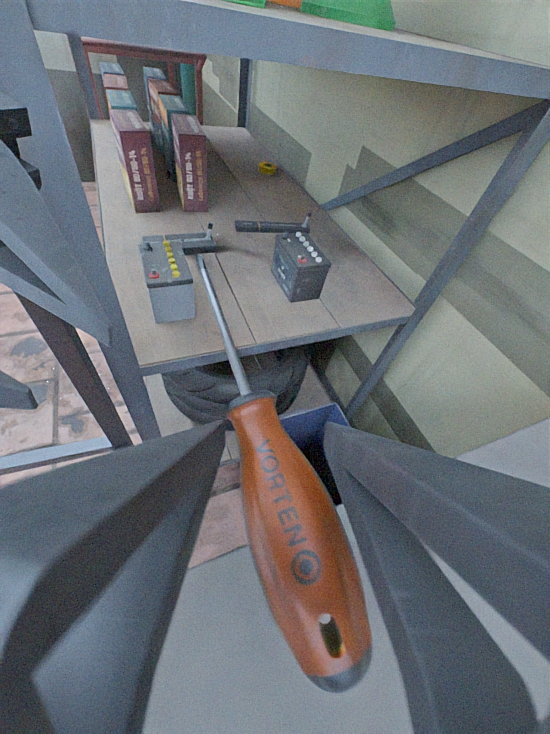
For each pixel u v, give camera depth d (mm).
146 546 65
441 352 661
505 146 477
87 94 1086
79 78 1049
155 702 113
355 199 815
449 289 614
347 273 715
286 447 90
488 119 491
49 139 234
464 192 549
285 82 1014
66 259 96
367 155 745
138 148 658
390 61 279
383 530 70
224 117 1621
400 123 642
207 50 231
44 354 1187
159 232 716
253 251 720
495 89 336
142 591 58
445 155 548
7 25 188
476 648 52
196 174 732
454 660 51
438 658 51
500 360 549
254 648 126
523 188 466
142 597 57
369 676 126
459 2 496
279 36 239
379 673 127
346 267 731
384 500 62
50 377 1128
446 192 580
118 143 691
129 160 667
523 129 437
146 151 668
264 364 1177
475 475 52
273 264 649
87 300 96
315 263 561
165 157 957
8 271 106
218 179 952
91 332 104
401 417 819
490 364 568
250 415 94
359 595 76
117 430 742
